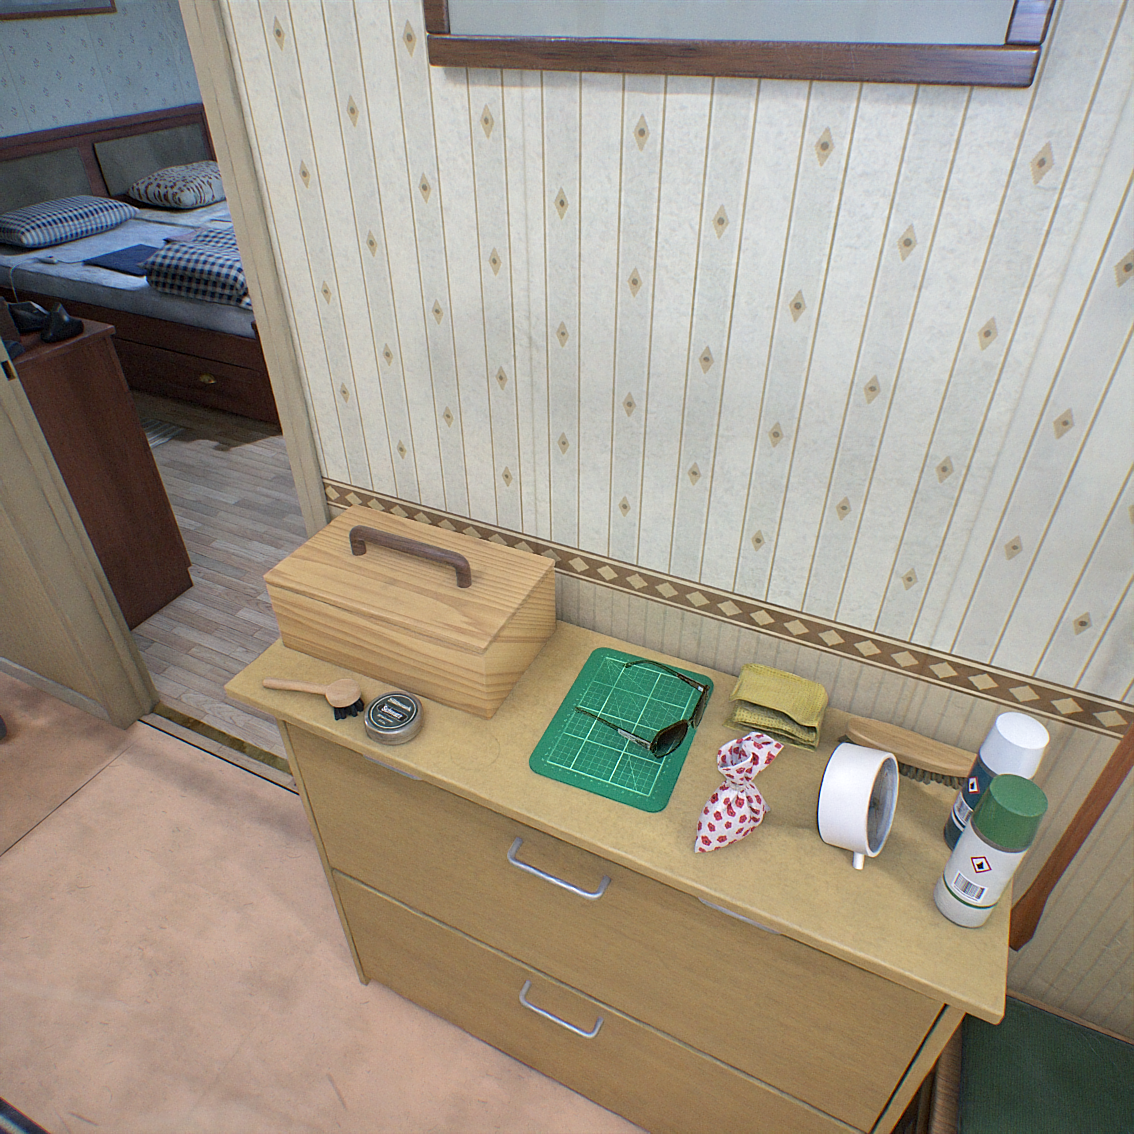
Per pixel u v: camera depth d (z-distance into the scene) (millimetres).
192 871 1906
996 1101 1055
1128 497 777
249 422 3746
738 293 838
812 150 736
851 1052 1003
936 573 910
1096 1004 1167
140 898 1852
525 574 1086
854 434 865
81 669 2187
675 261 849
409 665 1055
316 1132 1481
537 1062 1493
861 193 738
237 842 1968
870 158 720
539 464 1082
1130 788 949
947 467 839
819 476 909
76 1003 1667
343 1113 1505
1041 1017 1140
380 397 1145
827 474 904
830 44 670
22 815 2034
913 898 848
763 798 950
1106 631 859
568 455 1052
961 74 642
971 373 779
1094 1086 1065
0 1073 1563
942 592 920
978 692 970
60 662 2227
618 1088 1391
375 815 1235
